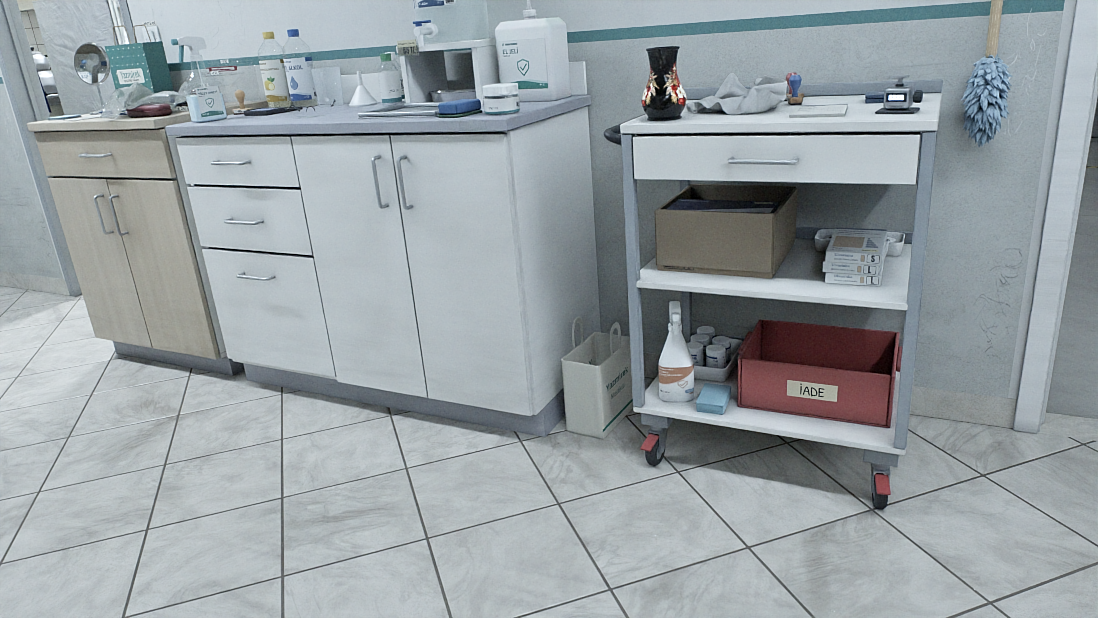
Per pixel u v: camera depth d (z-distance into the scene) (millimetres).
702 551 1612
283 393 2506
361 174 2005
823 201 1982
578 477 1910
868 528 1638
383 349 2188
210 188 2287
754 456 1937
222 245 2351
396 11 2365
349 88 2503
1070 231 1746
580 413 2082
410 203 1964
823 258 1810
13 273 3922
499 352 1999
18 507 1977
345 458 2085
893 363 1706
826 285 1637
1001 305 1874
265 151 2133
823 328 1935
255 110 2346
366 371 2251
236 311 2428
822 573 1521
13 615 1587
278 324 2358
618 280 2335
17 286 3948
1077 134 1675
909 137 1401
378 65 2464
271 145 2115
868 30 1802
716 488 1820
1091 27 1601
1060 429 1940
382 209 2013
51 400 2594
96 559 1746
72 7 3924
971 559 1523
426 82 2246
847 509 1705
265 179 2170
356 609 1528
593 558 1620
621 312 2368
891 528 1632
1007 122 1738
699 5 1956
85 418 2442
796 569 1538
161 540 1796
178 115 2377
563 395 2188
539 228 1963
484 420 2186
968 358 1951
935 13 1730
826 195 1974
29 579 1695
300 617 1519
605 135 1718
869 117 1458
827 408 1738
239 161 2193
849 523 1659
